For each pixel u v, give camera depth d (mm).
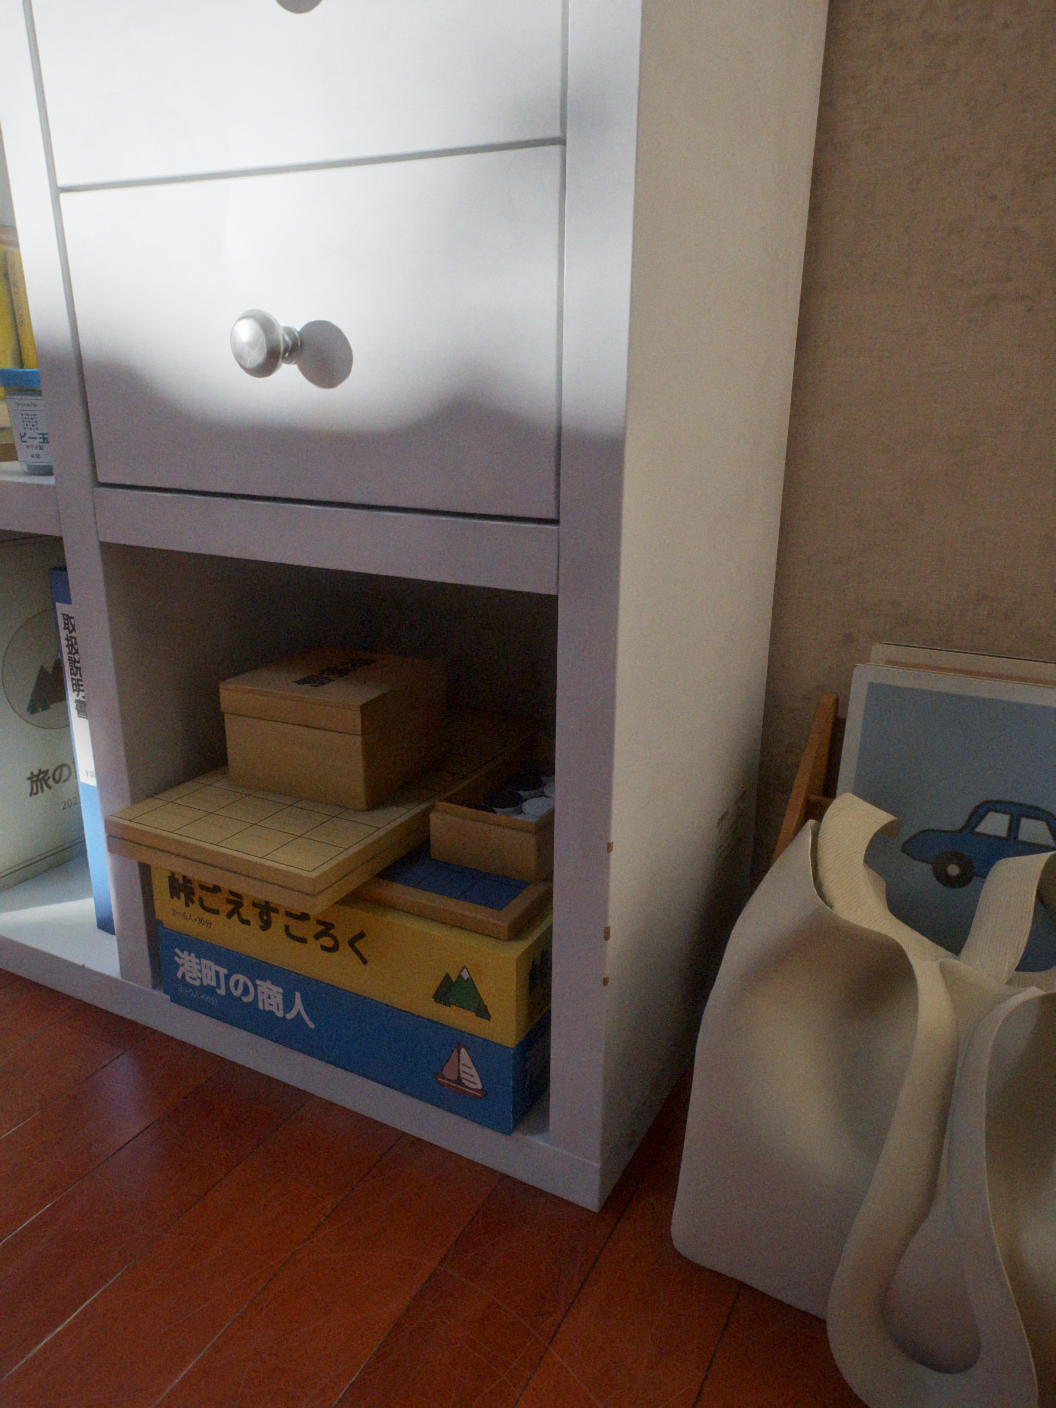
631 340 471
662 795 611
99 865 843
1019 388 670
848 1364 498
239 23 526
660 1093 703
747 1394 517
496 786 748
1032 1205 481
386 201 512
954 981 554
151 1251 597
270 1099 719
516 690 903
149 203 584
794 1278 541
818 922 509
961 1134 489
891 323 696
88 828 839
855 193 686
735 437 628
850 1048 543
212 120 549
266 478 597
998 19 627
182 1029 776
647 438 506
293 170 546
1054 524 681
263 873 626
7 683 903
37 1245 602
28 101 603
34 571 909
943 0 637
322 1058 703
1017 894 587
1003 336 667
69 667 794
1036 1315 466
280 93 525
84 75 582
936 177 662
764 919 545
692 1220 575
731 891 794
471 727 867
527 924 628
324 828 672
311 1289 572
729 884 785
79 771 824
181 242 581
